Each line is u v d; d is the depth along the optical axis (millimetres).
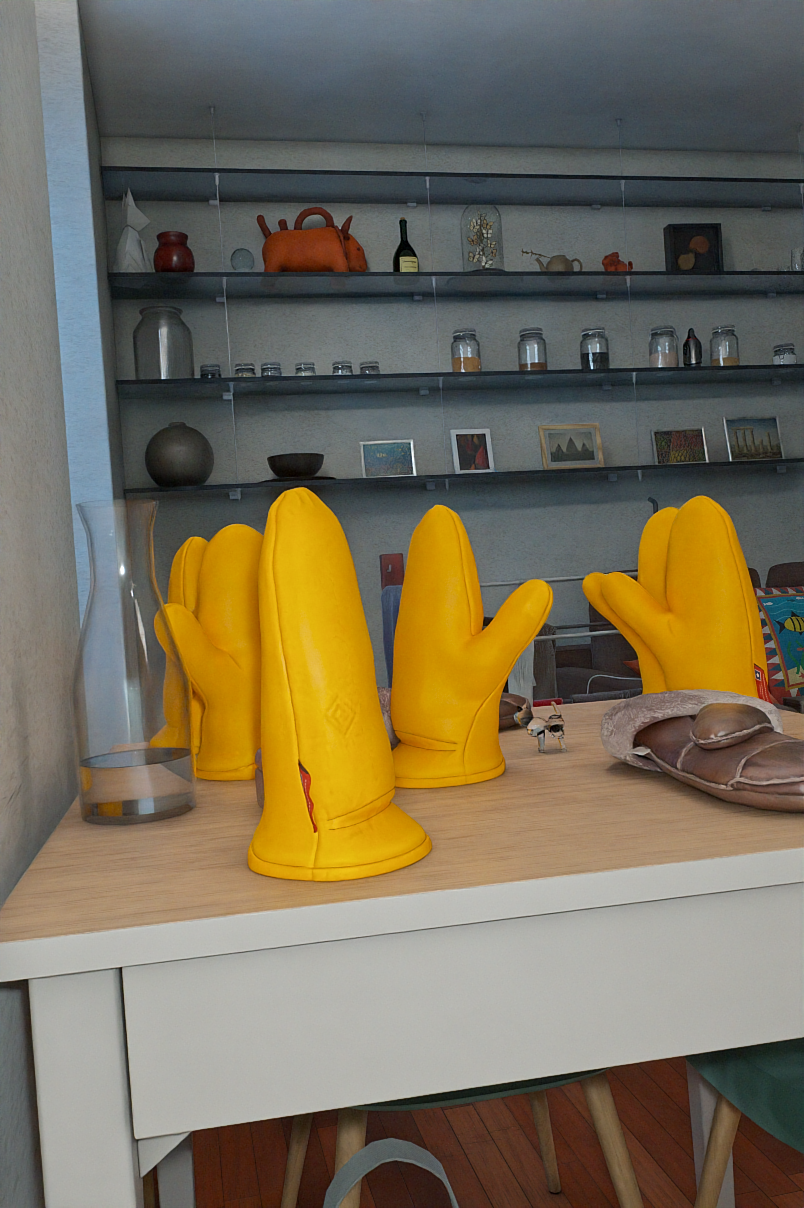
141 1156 622
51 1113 586
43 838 932
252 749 992
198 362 3494
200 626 965
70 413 2595
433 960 612
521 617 884
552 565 3768
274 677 653
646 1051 636
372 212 3616
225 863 692
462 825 753
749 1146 1640
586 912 628
